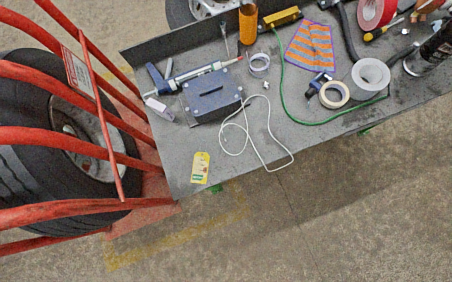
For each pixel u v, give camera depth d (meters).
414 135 1.641
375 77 0.771
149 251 1.581
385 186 1.572
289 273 1.486
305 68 0.840
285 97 0.820
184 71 0.876
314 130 0.783
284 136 0.786
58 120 1.327
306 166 1.643
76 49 2.038
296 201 1.591
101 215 1.037
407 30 0.835
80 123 1.413
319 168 1.633
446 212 1.506
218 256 1.542
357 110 0.790
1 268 1.626
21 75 0.702
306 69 0.839
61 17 1.036
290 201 1.593
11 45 2.101
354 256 1.483
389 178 1.583
